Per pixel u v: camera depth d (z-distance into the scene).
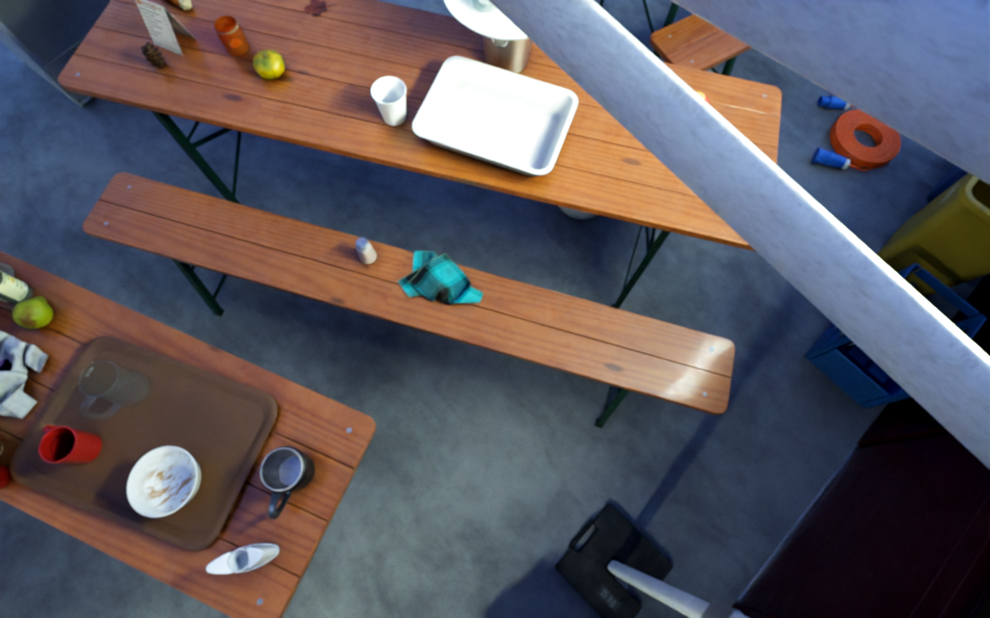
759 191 0.242
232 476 1.260
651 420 2.107
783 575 1.803
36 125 2.492
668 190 1.581
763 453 2.076
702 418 2.116
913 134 0.157
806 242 0.241
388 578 1.883
